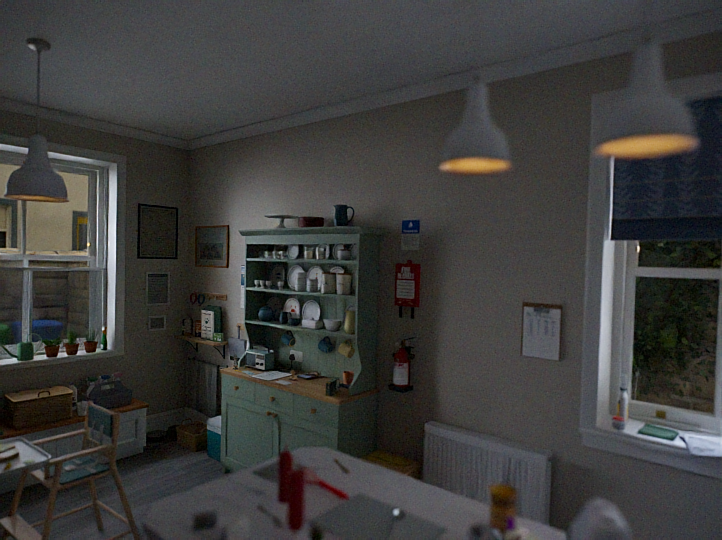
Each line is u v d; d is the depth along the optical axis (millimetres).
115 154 4554
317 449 2303
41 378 4166
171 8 2386
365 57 2898
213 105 3883
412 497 1854
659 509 2472
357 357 3675
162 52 2901
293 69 3109
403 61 2942
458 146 1409
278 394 3611
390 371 3527
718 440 2467
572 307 2734
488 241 3048
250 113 4070
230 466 3985
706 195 2426
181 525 1620
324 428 3317
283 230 3798
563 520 2768
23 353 4060
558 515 2786
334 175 3865
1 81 3462
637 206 2620
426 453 3183
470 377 3129
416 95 3365
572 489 2737
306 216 3721
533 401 2874
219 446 4302
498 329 3009
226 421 4022
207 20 2497
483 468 2932
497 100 3008
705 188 2429
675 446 2400
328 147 3905
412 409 3409
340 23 2492
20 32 2687
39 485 3787
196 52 2889
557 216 2783
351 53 2848
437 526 1641
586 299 2665
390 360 3527
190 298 5088
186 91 3572
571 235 2736
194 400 4997
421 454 3363
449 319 3223
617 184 2672
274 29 2576
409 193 3418
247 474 2016
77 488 3754
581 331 2704
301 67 3073
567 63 2738
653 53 1166
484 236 3065
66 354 4373
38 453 2590
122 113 4164
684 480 2404
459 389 3178
